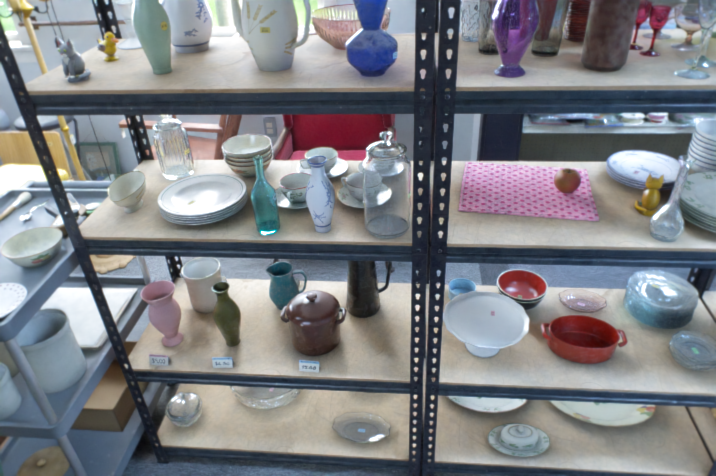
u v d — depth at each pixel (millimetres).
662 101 1083
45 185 1837
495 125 2600
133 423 1891
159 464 1916
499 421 1892
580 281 2674
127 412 1889
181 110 1184
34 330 1580
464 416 1916
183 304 1908
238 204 1434
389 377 1594
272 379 1631
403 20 2934
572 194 1474
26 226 1649
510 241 1306
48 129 2975
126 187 1540
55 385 1538
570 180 1431
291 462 1852
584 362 1595
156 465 1913
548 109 1110
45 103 1208
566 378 1565
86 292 1918
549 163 1644
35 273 1443
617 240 1292
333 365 1642
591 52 1134
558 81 1104
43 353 1475
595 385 1540
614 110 1098
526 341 1694
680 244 1269
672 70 1136
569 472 1745
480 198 1475
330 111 1155
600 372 1579
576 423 1873
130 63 1343
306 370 1625
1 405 1460
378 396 2004
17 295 1346
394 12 2916
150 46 1207
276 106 1162
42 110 1214
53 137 2941
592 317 1668
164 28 1197
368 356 1667
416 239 1309
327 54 1341
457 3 1014
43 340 1609
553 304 1833
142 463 1922
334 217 1430
